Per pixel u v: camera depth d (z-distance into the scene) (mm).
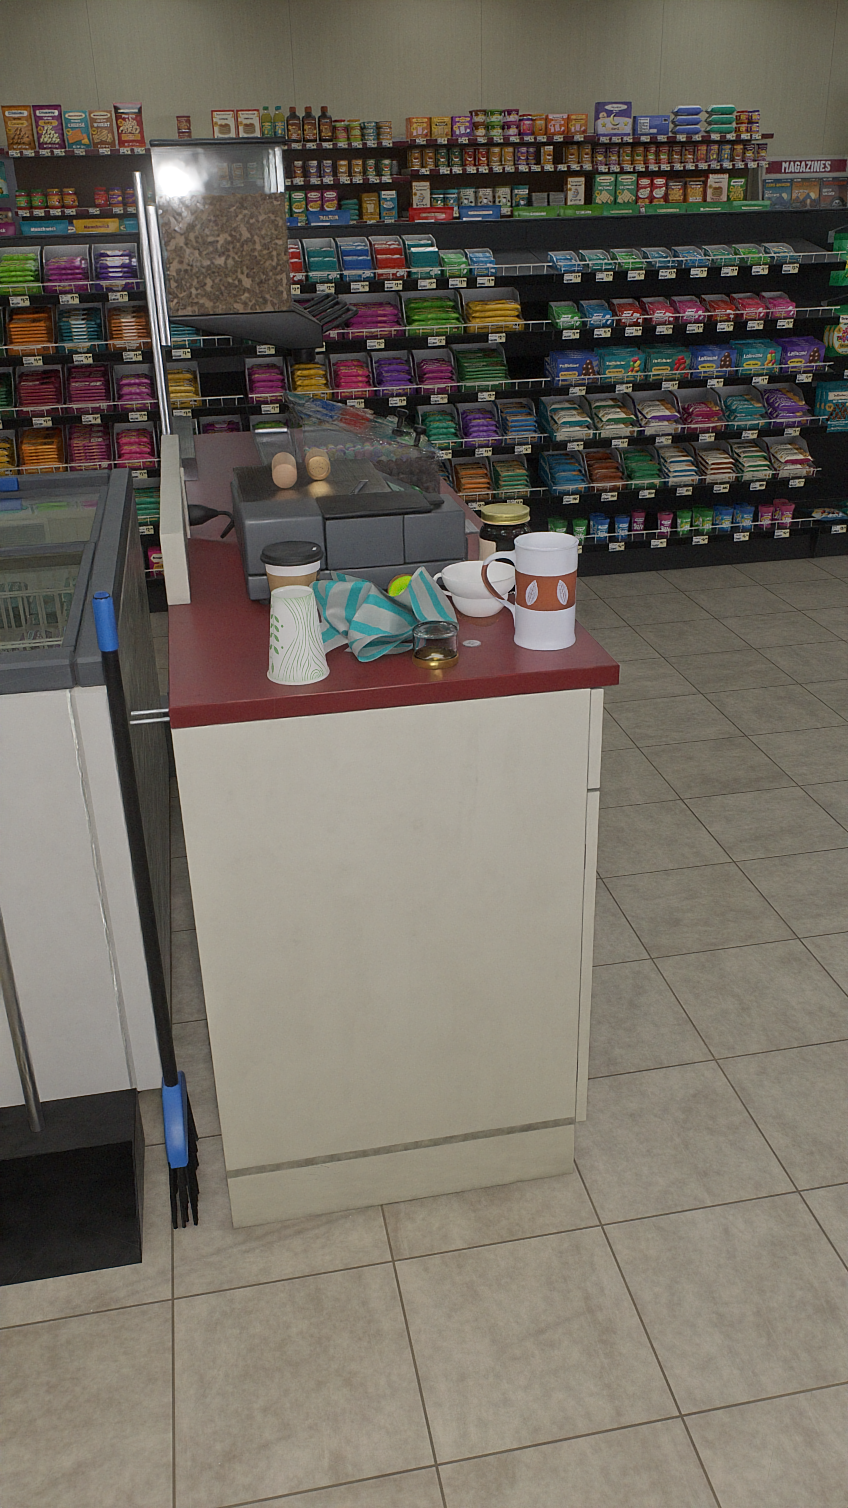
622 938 2509
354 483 1981
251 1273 1761
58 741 1730
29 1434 1542
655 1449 1502
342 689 1507
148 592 4477
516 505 1828
